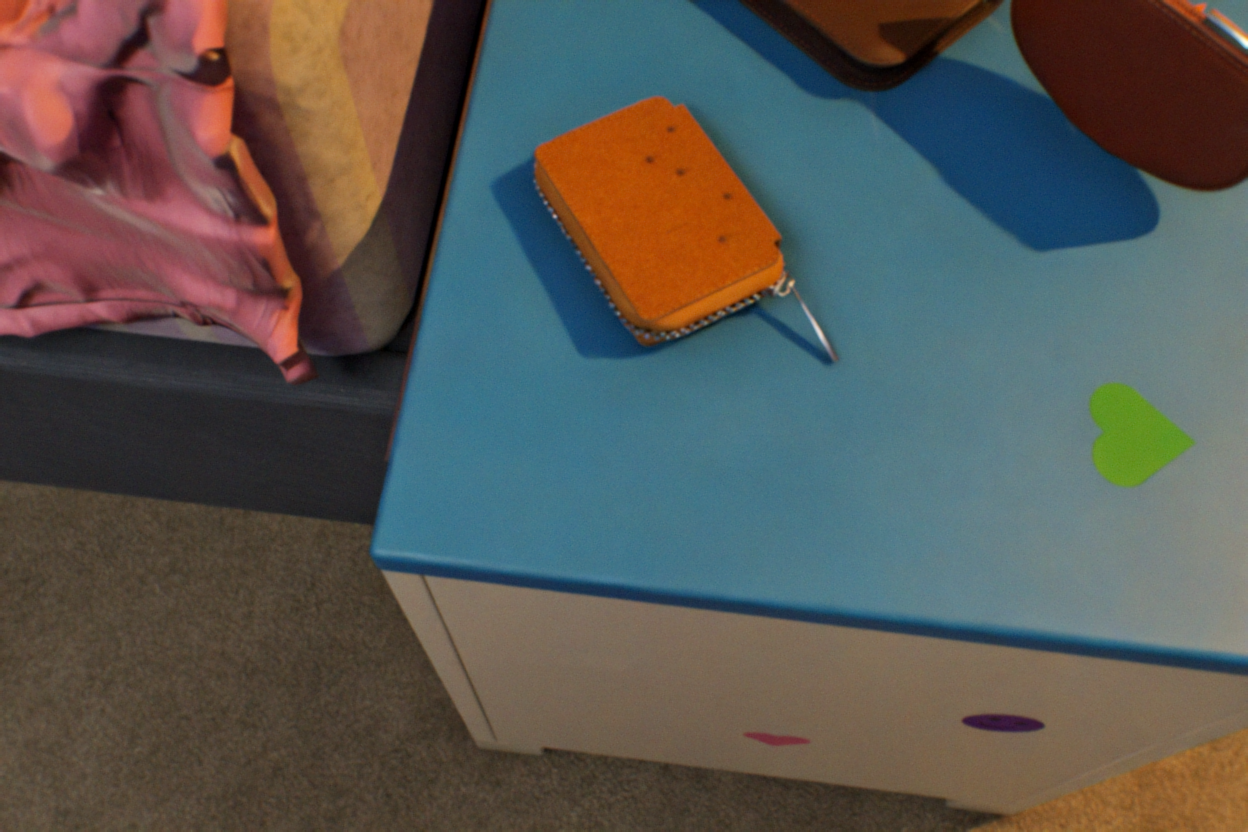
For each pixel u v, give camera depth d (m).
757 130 0.535
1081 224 0.517
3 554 0.939
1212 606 0.445
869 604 0.442
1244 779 0.885
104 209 0.509
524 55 0.551
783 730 0.689
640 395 0.477
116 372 0.647
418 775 0.873
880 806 0.871
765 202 0.518
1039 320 0.496
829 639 0.503
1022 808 0.837
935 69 0.552
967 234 0.513
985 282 0.503
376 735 0.885
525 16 0.561
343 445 0.692
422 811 0.863
